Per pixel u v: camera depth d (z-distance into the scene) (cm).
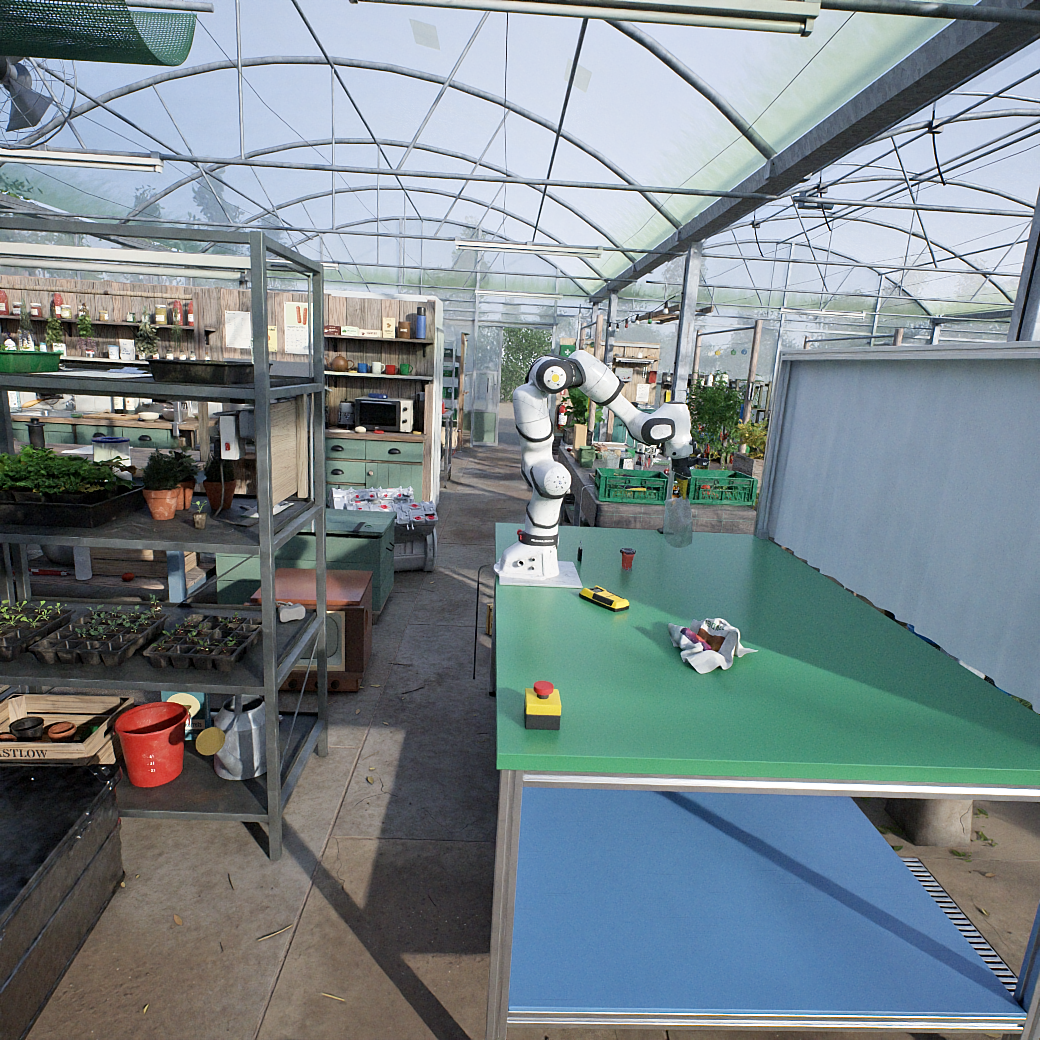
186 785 212.0
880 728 139.6
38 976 153.5
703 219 499.3
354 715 289.0
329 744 266.6
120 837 210.4
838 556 242.1
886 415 215.0
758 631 188.8
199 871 198.6
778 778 127.2
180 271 191.8
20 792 175.8
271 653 189.3
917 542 197.3
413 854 210.3
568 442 770.5
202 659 197.4
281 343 571.7
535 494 215.9
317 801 232.5
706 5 175.2
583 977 144.9
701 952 152.8
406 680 322.9
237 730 212.5
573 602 203.4
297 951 174.1
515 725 132.7
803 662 169.9
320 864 204.0
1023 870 218.7
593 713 139.0
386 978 167.8
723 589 223.9
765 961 151.4
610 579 227.6
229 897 189.9
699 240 560.3
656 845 186.4
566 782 125.8
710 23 177.8
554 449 1206.3
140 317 564.6
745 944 155.7
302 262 198.1
